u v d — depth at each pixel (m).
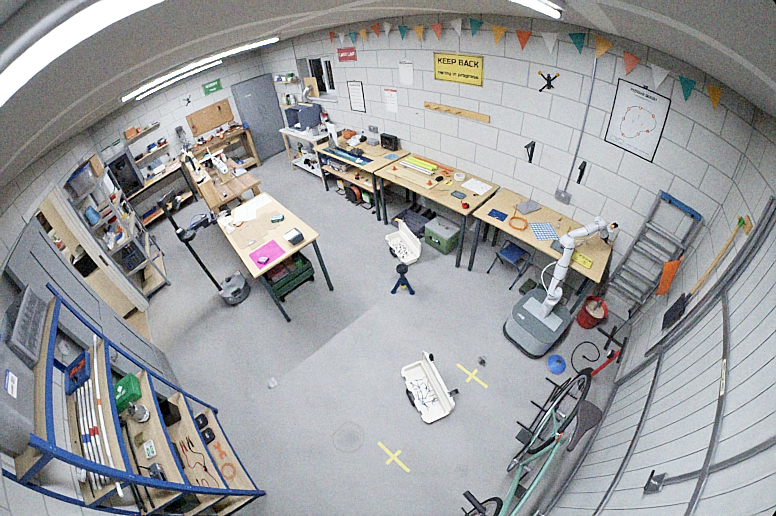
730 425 0.303
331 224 3.638
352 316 2.603
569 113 1.671
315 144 3.800
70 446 0.540
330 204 3.980
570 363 1.983
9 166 0.394
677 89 0.888
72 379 0.784
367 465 1.652
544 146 2.009
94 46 0.220
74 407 0.701
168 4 0.256
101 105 1.152
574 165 1.888
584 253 1.871
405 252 3.121
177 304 2.876
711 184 0.977
